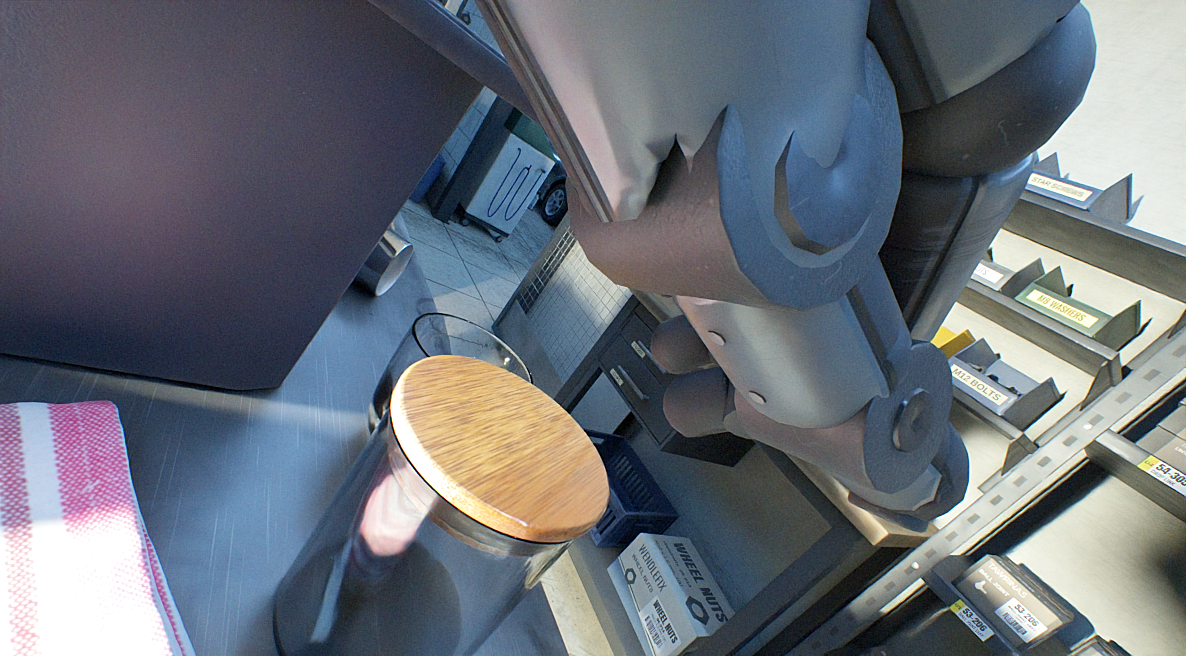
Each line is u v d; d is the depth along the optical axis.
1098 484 1.111
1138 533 1.050
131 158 0.203
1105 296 1.188
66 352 0.243
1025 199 1.133
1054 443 0.846
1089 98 1.316
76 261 0.219
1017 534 1.172
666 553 1.492
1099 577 1.072
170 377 0.273
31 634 0.158
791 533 1.554
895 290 0.064
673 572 1.434
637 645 1.373
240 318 0.267
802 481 1.122
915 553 0.942
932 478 0.065
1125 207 1.127
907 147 0.051
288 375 0.337
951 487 0.068
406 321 0.495
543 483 0.186
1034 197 1.122
